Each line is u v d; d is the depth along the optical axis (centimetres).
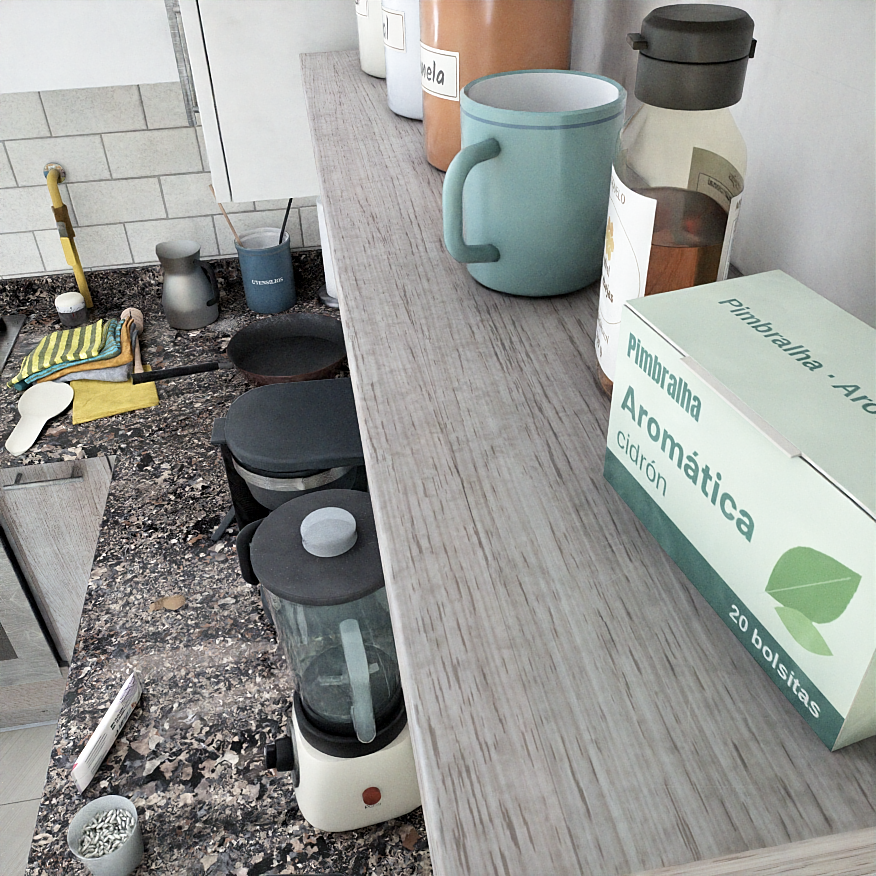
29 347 186.2
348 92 78.2
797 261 41.6
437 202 55.9
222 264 203.7
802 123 39.8
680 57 28.6
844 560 20.9
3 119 179.4
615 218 33.0
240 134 98.2
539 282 43.7
